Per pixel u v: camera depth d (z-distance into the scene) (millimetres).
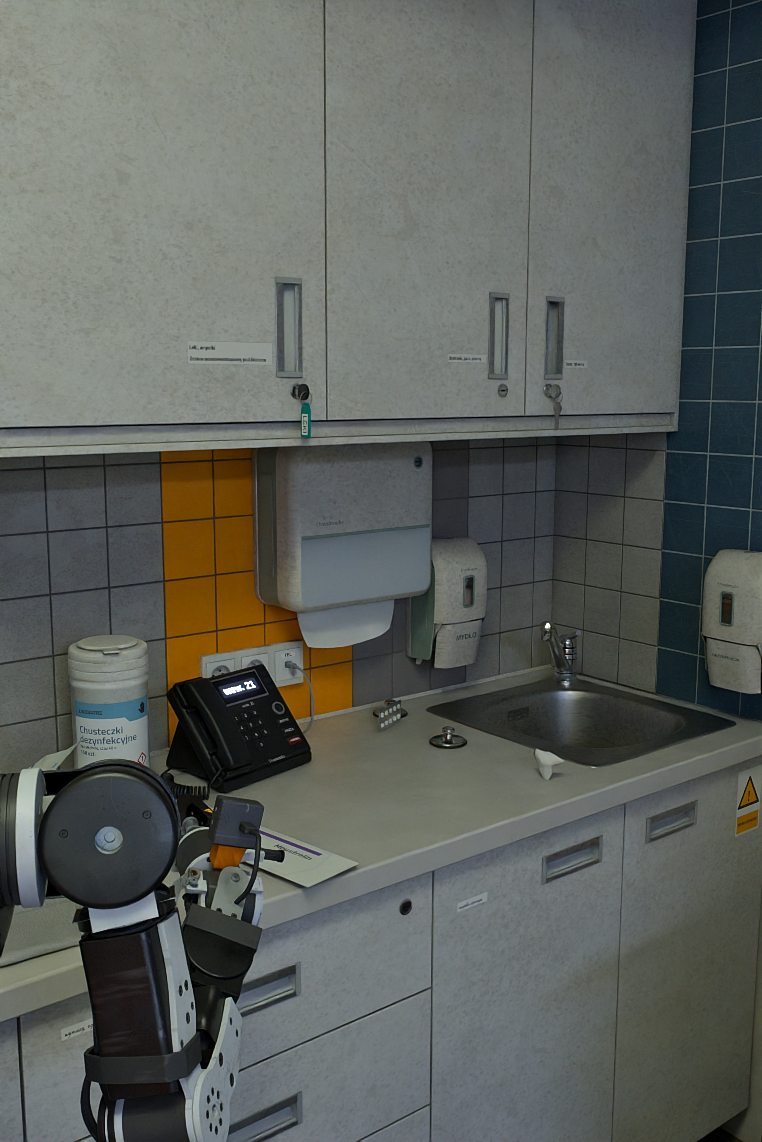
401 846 1561
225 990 928
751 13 2008
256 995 1446
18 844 805
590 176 1971
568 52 1899
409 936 1588
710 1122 2159
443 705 2238
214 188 1521
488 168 1822
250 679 1909
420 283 1765
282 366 1624
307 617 2029
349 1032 1540
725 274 2103
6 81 1334
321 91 1606
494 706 2261
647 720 2252
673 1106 2071
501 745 1998
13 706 1776
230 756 1744
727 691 2195
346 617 2082
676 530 2250
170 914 869
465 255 1815
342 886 1471
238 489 1981
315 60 1594
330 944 1498
